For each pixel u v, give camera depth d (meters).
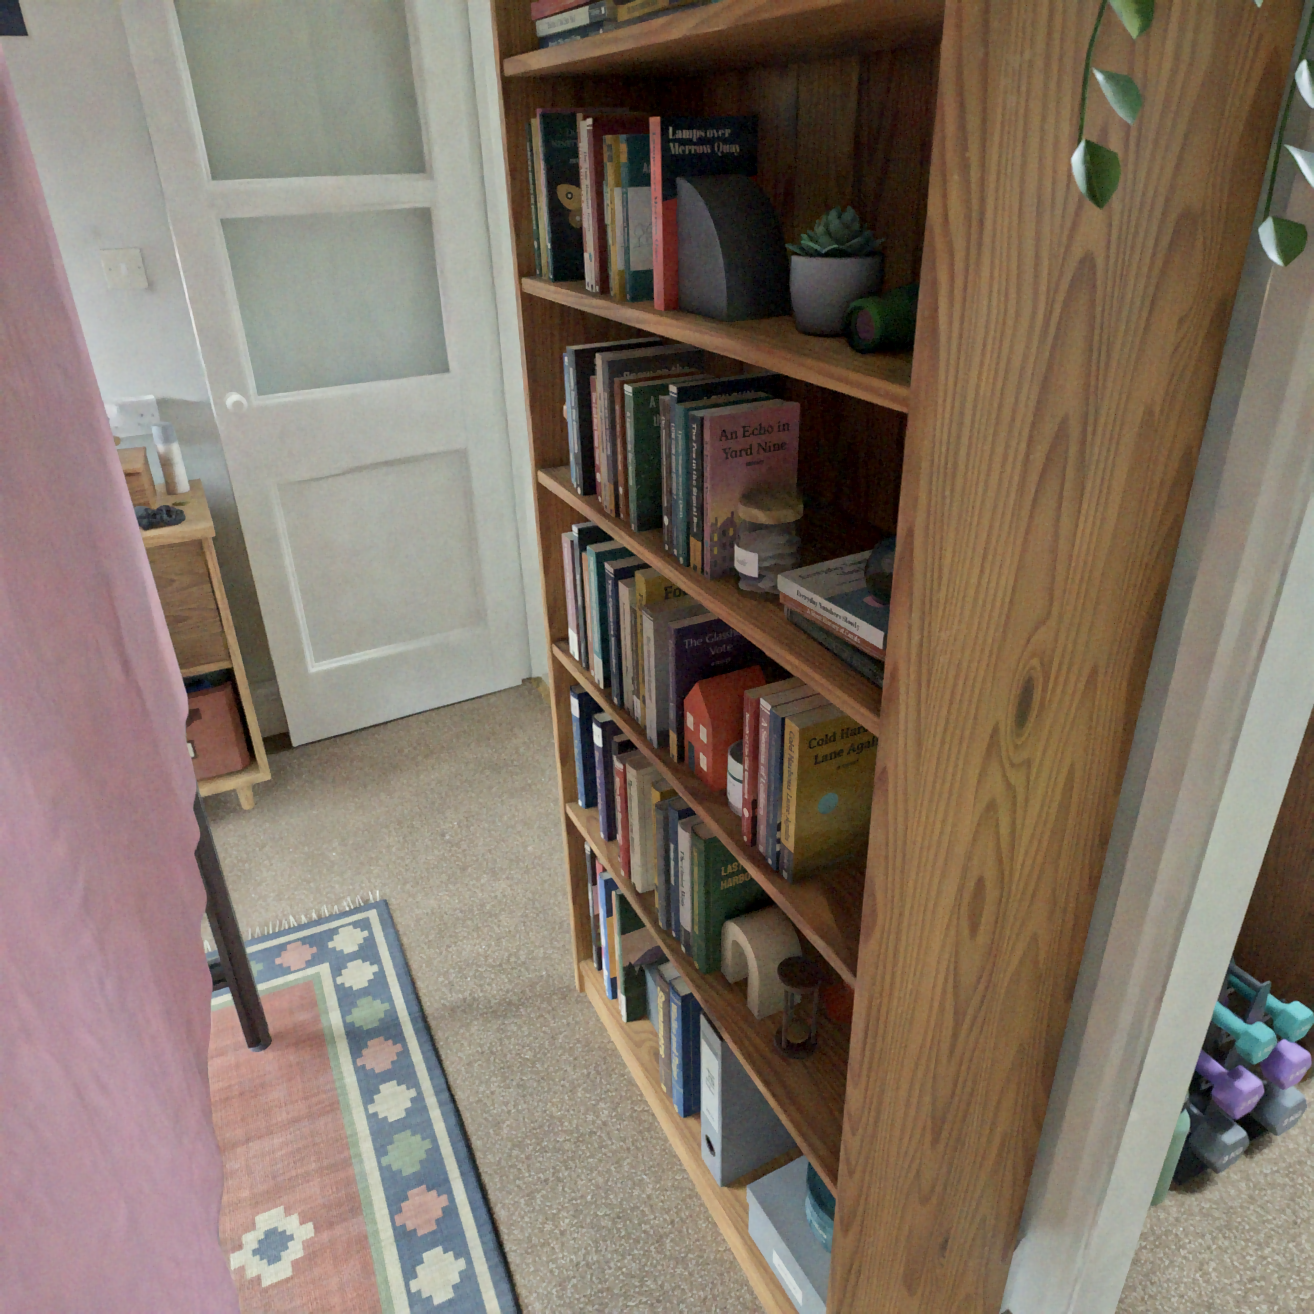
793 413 1.039
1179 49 0.641
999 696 0.829
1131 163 0.661
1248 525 0.806
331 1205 1.578
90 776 0.709
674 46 0.922
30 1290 0.366
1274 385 0.761
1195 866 0.948
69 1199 0.427
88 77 2.107
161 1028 0.721
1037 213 0.644
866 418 1.191
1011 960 1.012
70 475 0.892
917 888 0.888
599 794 1.619
